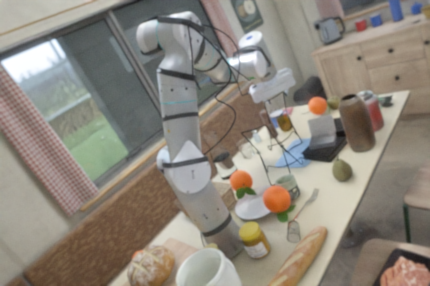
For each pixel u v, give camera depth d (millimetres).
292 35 3112
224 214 988
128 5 1981
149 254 1030
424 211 1646
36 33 1555
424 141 2150
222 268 750
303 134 1531
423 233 1534
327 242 871
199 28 797
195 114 822
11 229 1457
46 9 1598
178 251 1130
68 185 1642
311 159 1283
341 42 2525
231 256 999
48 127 1545
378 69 2367
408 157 2087
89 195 1690
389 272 962
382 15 2475
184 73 781
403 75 2272
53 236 1588
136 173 1938
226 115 2387
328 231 906
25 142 1475
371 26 2533
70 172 1626
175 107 797
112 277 1714
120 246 1756
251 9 2771
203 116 2338
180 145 819
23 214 1496
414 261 969
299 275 793
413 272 927
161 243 1269
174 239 1212
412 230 1581
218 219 970
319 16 2818
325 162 1228
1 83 1415
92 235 1648
